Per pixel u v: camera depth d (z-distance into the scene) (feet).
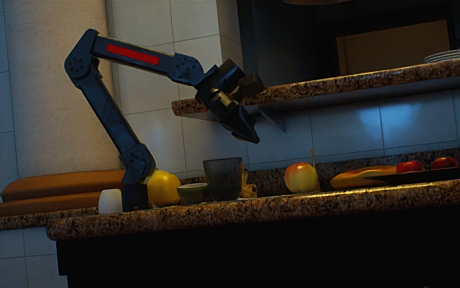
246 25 15.087
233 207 5.442
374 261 5.228
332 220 5.285
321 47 19.550
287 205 5.308
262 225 5.448
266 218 5.368
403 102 7.264
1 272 7.569
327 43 19.501
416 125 7.221
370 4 19.235
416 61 22.547
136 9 8.201
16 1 7.912
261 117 7.721
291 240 5.377
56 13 7.815
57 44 7.794
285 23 17.271
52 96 7.757
